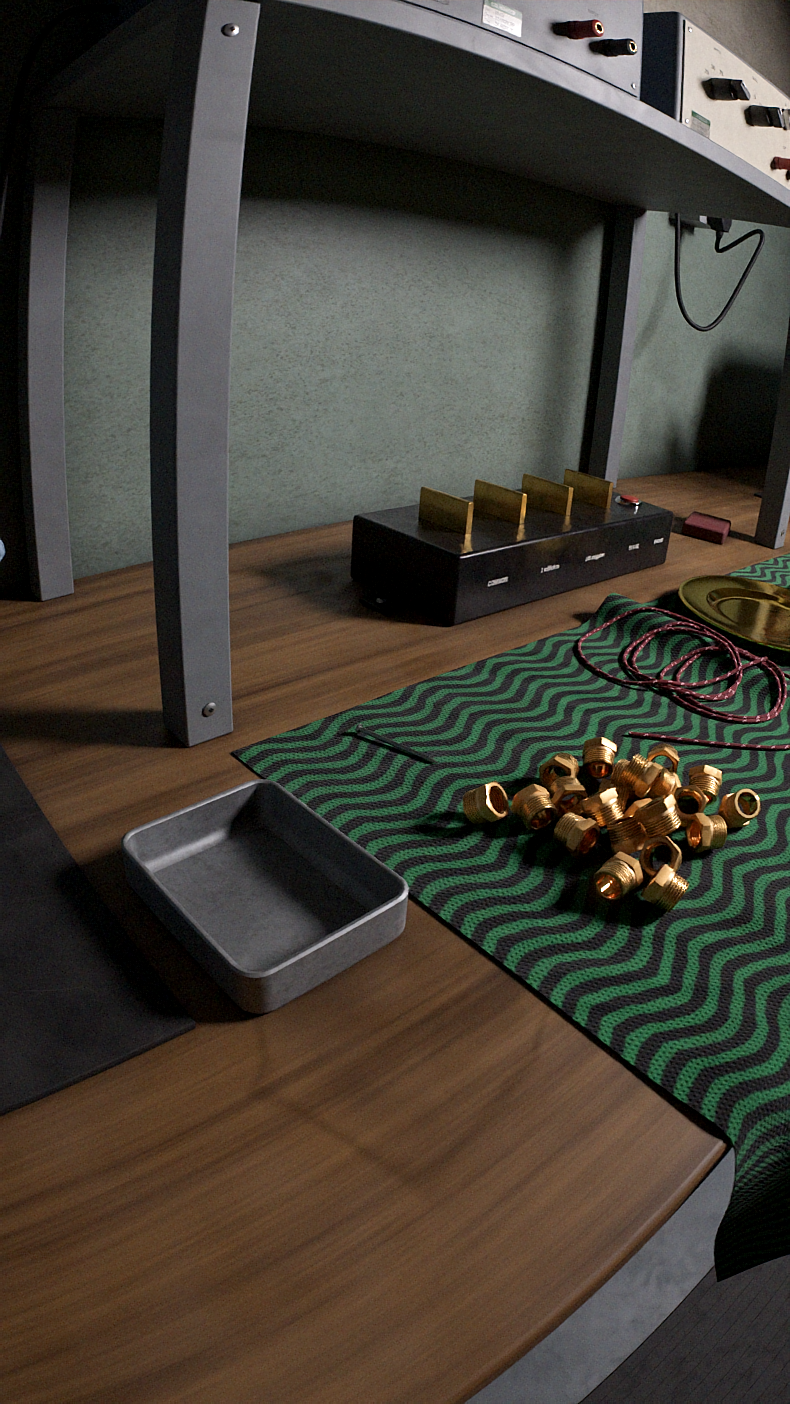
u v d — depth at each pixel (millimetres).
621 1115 243
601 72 415
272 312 657
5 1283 161
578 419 1004
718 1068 256
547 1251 196
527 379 910
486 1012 284
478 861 360
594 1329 691
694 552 821
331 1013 279
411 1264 191
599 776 423
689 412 1184
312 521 790
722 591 679
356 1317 173
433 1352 164
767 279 1207
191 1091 241
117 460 621
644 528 718
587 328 943
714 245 1059
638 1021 280
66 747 415
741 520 979
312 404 730
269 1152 223
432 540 590
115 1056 244
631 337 947
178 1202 201
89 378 572
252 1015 274
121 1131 221
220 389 351
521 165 688
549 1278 187
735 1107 240
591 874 356
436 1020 280
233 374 660
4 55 381
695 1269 756
